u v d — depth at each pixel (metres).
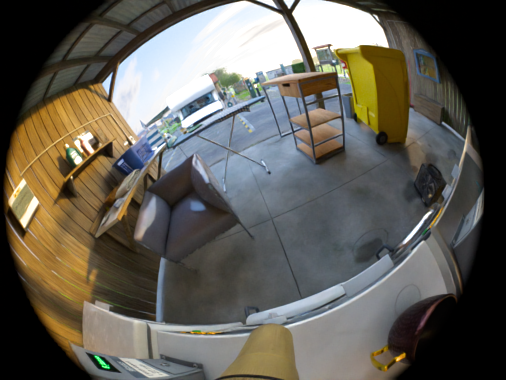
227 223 1.024
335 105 2.525
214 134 4.161
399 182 0.888
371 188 1.036
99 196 0.972
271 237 1.204
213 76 11.334
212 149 3.263
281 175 1.679
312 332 0.129
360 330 0.094
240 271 1.096
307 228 1.114
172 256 0.984
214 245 1.388
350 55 0.906
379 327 0.078
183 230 1.001
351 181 1.195
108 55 0.742
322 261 0.883
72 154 0.619
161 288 1.229
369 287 0.149
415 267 0.097
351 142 1.542
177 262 1.059
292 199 1.381
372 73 0.729
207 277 1.162
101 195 1.000
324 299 0.300
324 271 0.828
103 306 0.314
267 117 3.369
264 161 2.021
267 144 2.334
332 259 0.856
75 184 0.704
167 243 1.008
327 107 2.577
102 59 0.634
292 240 1.103
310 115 1.465
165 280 1.290
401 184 0.864
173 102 5.148
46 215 0.335
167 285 1.235
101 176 1.050
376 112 1.044
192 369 0.108
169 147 1.395
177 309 1.002
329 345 0.101
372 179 1.083
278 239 1.163
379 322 0.084
